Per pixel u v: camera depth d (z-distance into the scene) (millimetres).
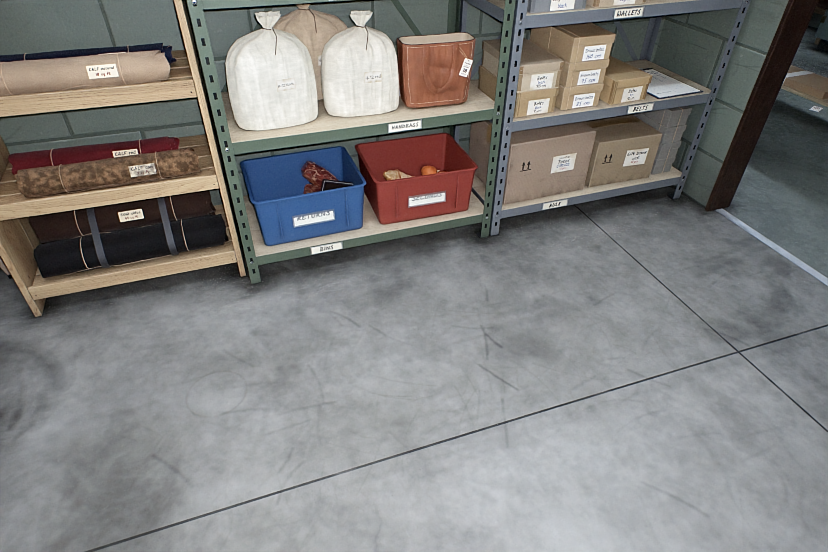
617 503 1399
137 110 2000
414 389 1676
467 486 1429
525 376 1723
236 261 2043
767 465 1492
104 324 1881
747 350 1825
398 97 1917
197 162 1828
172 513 1364
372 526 1343
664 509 1389
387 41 1793
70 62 1554
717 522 1365
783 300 2026
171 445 1514
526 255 2223
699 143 2485
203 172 1878
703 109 2429
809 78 3197
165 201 1960
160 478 1437
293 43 1685
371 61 1794
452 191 2163
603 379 1718
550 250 2252
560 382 1706
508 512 1376
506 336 1860
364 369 1736
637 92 2176
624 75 2149
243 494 1404
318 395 1653
